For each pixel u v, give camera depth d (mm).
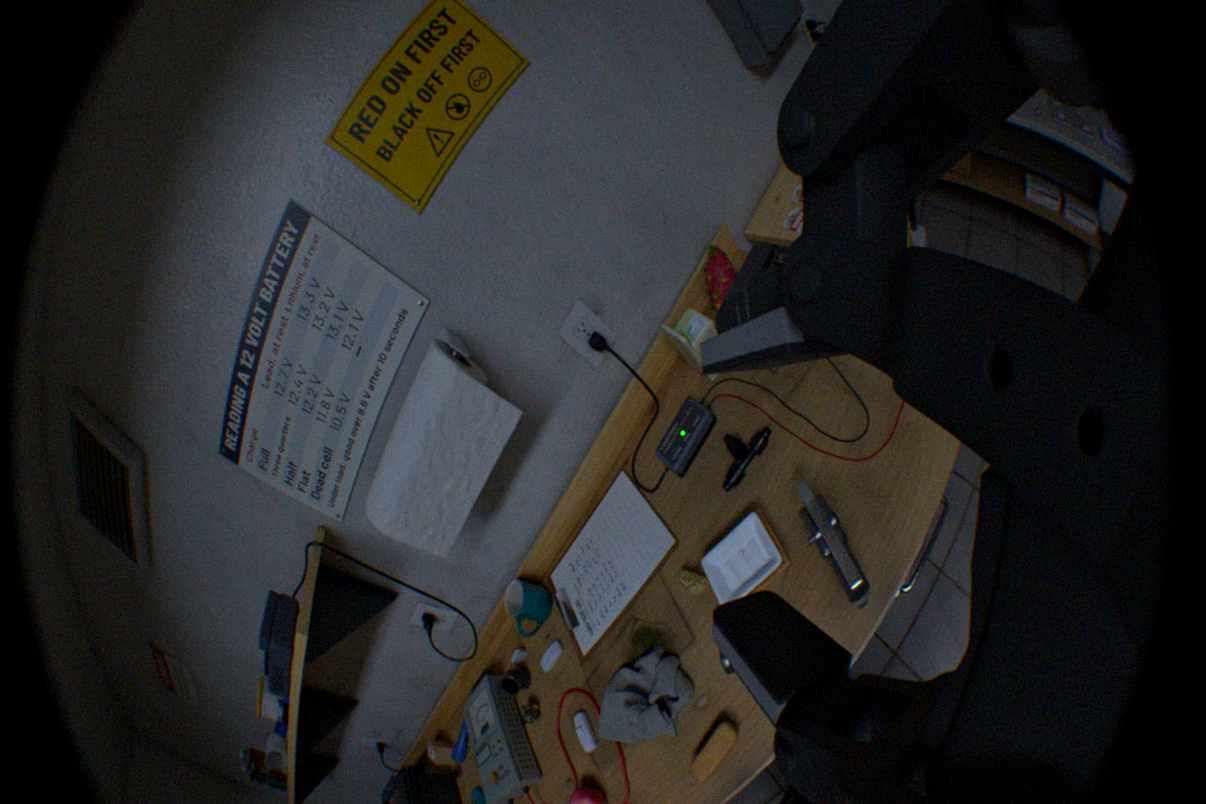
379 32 273
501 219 506
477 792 592
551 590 795
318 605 472
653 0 423
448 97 378
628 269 655
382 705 766
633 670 536
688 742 437
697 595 540
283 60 204
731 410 623
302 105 263
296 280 367
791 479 492
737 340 62
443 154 415
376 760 854
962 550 654
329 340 431
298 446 452
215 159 202
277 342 379
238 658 463
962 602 596
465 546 711
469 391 464
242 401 367
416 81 342
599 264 622
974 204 759
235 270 298
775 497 503
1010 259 596
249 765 399
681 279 725
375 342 474
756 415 580
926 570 748
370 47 279
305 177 317
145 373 213
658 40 470
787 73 619
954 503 727
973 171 619
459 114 398
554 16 382
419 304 490
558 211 545
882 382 414
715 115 595
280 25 166
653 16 441
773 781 836
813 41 593
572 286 614
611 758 511
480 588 777
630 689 540
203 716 392
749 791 875
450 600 746
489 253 520
